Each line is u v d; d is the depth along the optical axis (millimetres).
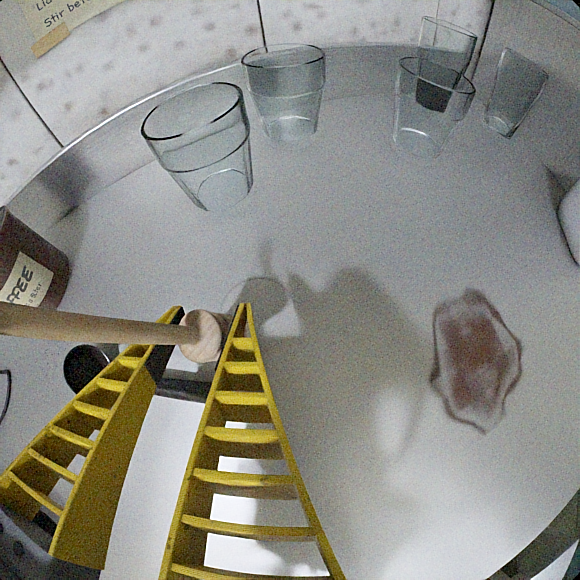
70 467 148
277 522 134
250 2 141
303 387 168
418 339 171
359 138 245
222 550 124
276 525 133
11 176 166
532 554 394
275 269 199
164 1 110
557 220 195
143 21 120
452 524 115
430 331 172
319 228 208
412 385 161
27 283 160
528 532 86
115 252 220
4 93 86
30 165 177
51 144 177
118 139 215
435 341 168
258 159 242
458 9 150
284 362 175
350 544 121
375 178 223
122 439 57
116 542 121
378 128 250
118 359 77
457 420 146
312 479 145
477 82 261
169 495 143
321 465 148
